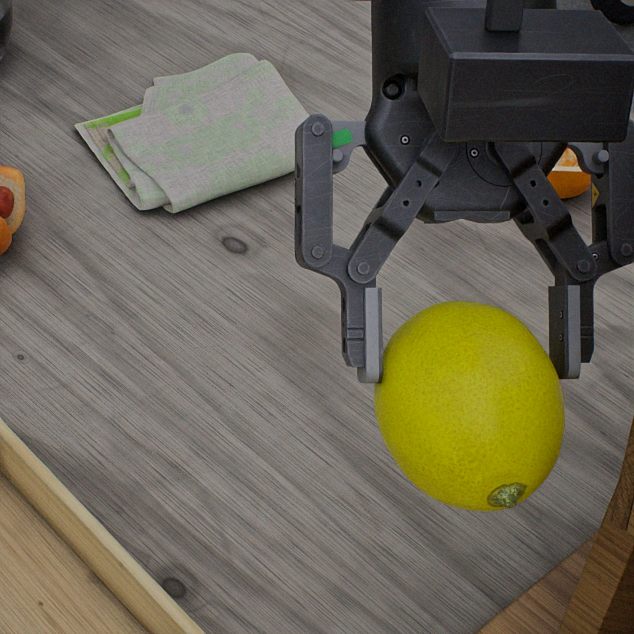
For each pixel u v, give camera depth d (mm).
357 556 778
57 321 900
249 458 825
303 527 791
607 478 821
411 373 616
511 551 783
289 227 969
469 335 617
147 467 819
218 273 935
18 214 936
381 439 838
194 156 990
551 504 806
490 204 629
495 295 926
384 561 776
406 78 624
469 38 533
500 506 617
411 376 616
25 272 931
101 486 808
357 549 781
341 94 1078
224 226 968
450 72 523
